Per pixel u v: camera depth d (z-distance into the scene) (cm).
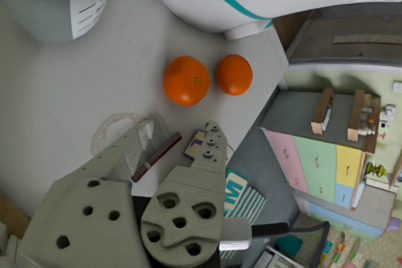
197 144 20.9
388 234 161.4
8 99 9.7
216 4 14.1
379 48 91.5
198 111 22.3
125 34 15.2
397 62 68.3
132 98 17.1
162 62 18.3
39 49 10.7
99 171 6.7
